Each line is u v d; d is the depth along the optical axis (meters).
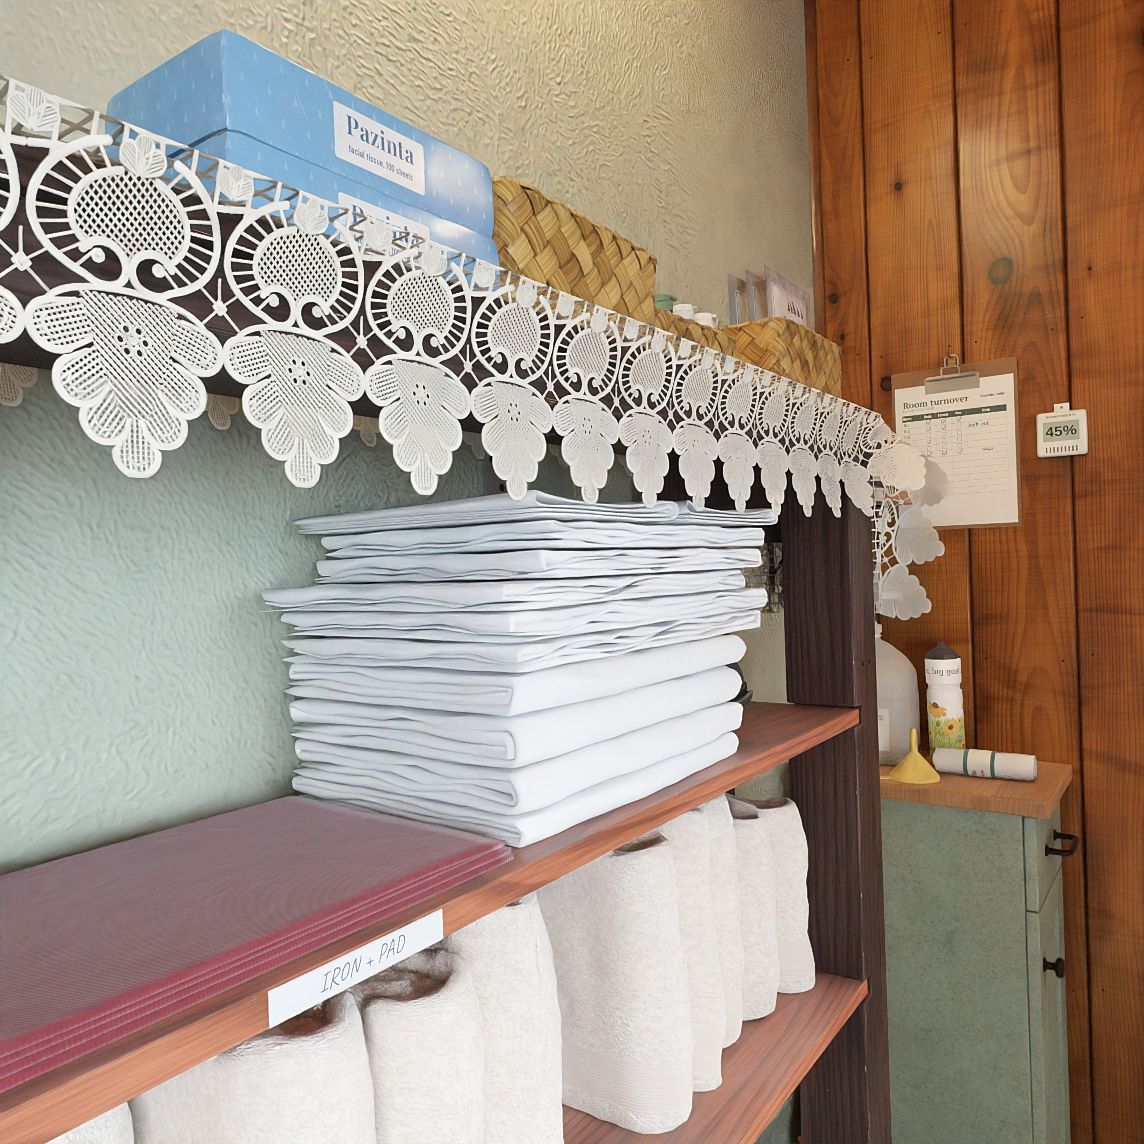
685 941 0.880
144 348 0.357
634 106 1.297
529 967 0.667
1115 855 1.591
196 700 0.716
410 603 0.647
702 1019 0.878
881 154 1.800
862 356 1.833
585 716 0.652
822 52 1.867
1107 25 1.566
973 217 1.702
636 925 0.816
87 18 0.659
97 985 0.386
